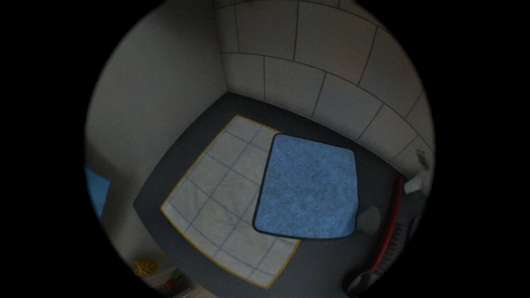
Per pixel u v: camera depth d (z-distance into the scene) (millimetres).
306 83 261
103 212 102
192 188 242
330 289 108
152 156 256
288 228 197
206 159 279
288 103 339
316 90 260
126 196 187
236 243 186
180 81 245
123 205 176
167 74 202
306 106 313
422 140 118
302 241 183
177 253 162
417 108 99
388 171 236
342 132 303
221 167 268
